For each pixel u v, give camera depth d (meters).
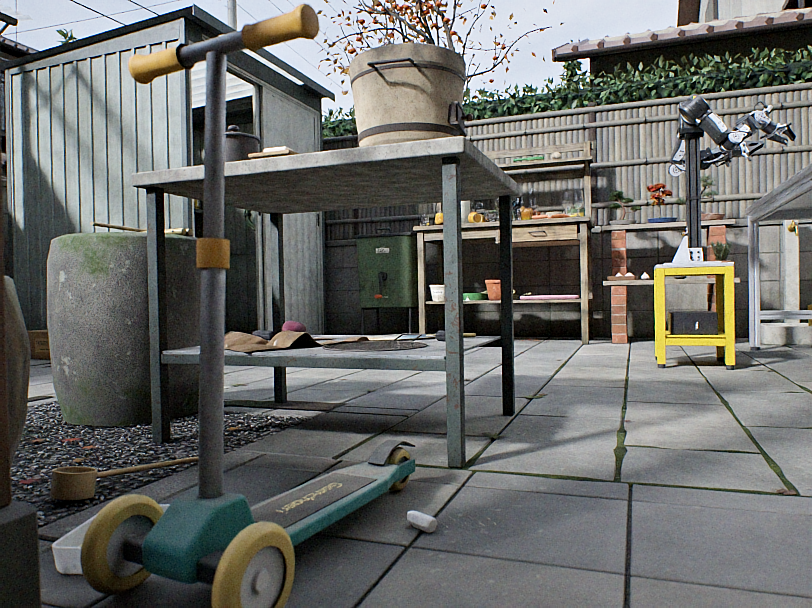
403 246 4.674
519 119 4.956
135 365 1.767
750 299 3.515
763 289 4.361
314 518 0.841
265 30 0.711
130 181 3.884
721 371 2.670
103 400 1.749
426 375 2.753
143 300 1.783
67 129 4.065
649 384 2.357
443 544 0.899
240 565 0.627
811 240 4.250
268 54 4.364
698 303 4.512
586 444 1.464
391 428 1.682
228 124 5.632
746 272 4.397
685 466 1.265
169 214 3.774
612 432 1.580
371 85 1.392
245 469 1.309
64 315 1.751
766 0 7.687
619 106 4.684
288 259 4.815
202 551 0.690
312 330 5.164
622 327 4.147
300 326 1.937
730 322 2.711
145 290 1.786
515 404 2.000
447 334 1.288
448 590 0.757
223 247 0.748
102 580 0.723
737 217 4.434
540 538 0.913
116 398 1.750
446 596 0.742
